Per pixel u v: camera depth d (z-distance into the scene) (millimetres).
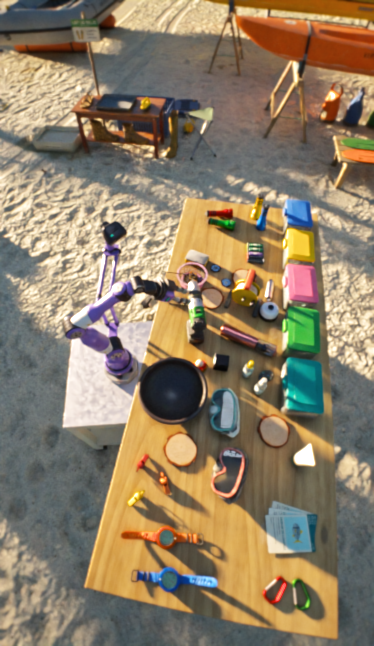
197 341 1268
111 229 1133
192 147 3379
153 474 1034
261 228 1614
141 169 3170
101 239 2645
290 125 3638
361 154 2767
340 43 2649
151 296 991
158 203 2881
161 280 979
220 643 1318
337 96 3416
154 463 1052
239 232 1622
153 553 917
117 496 999
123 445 1083
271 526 946
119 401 1286
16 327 2201
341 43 2647
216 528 950
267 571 888
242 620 827
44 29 4057
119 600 1408
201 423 1120
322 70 4581
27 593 1417
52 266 2495
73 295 2342
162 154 3308
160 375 1173
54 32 4162
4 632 1334
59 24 4143
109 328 1365
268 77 4400
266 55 4893
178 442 1080
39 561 1489
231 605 846
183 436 1091
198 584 870
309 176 3094
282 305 1381
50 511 1607
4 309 2283
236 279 1451
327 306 2267
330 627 811
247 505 982
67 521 1583
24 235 2689
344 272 2434
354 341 2115
